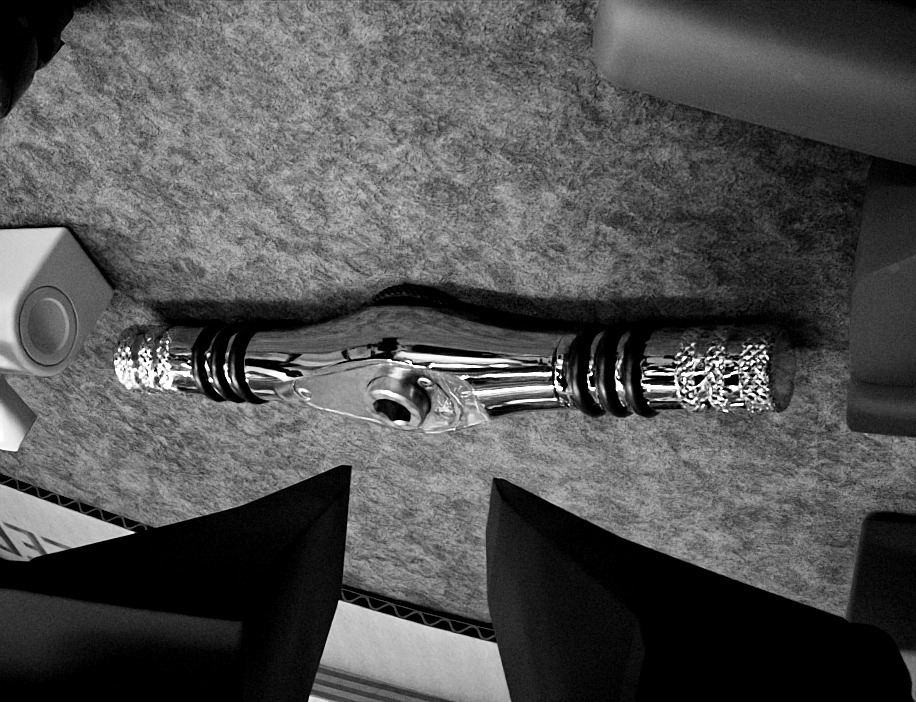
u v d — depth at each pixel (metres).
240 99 0.233
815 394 0.238
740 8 0.161
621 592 0.139
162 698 0.124
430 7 0.206
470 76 0.212
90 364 0.317
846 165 0.200
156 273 0.279
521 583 0.175
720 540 0.280
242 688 0.125
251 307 0.276
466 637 0.340
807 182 0.205
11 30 0.202
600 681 0.140
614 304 0.238
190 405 0.313
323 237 0.252
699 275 0.226
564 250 0.233
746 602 0.138
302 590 0.158
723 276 0.224
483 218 0.234
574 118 0.211
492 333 0.239
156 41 0.231
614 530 0.290
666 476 0.269
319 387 0.254
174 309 0.286
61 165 0.265
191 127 0.243
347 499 0.186
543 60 0.206
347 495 0.185
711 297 0.229
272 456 0.317
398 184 0.235
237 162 0.245
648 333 0.228
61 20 0.213
